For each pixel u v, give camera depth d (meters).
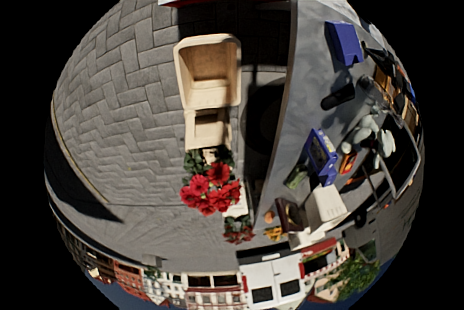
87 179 1.365
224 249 4.515
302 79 0.386
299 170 0.641
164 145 1.195
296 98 0.431
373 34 0.262
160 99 0.912
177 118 1.039
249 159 1.439
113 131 1.003
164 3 0.260
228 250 4.739
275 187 0.786
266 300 3.352
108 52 0.558
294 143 0.570
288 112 0.467
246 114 1.090
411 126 0.754
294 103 0.444
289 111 0.464
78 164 1.164
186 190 0.709
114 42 0.524
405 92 0.133
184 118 1.048
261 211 0.997
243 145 1.305
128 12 0.386
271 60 0.817
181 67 0.482
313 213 0.858
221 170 0.683
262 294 3.536
